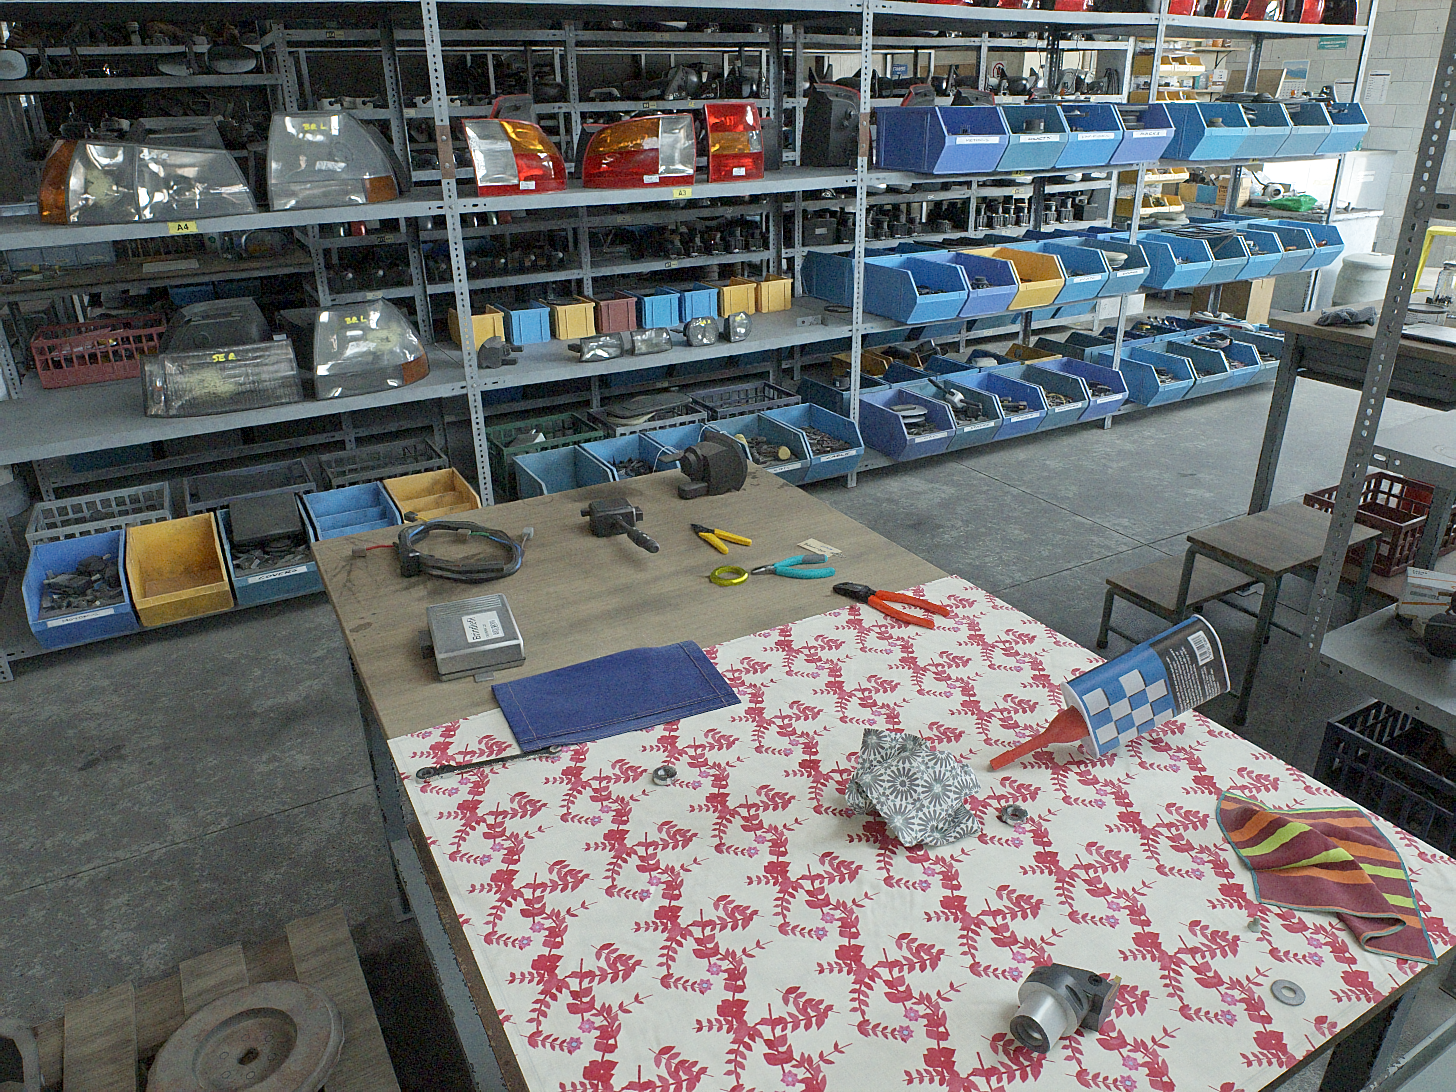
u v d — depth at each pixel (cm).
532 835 99.8
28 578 273.9
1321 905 88.1
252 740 252.0
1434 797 195.8
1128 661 105.3
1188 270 437.8
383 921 195.2
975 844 97.5
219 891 203.1
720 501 182.0
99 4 275.0
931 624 136.6
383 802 185.1
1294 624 297.4
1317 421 480.0
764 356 547.7
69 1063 149.4
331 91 794.1
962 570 335.6
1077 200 644.5
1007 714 117.8
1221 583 275.0
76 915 197.0
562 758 111.5
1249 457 434.0
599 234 891.7
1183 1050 75.6
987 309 396.9
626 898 91.7
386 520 317.8
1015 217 605.3
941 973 83.1
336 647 295.0
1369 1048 97.1
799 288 543.0
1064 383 451.8
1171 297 756.2
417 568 155.0
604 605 145.4
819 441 401.4
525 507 181.0
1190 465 425.8
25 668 286.1
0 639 281.8
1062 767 108.3
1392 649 183.4
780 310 409.4
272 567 300.6
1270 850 94.1
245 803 229.1
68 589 280.1
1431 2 857.8
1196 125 414.0
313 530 326.8
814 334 372.9
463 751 113.0
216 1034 152.1
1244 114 425.4
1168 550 347.2
